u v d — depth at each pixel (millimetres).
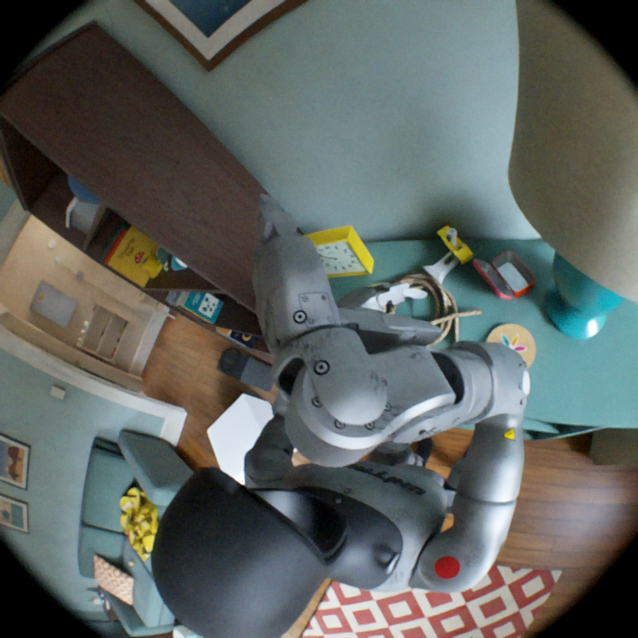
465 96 279
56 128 215
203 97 413
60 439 1228
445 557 152
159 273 961
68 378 1339
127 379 2760
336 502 235
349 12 209
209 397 2124
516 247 454
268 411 1656
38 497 914
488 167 378
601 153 82
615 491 462
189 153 443
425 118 348
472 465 194
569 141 104
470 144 355
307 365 133
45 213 628
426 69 264
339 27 237
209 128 499
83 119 251
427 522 199
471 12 145
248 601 73
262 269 186
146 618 764
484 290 460
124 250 922
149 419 1910
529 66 98
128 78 286
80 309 2401
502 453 180
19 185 368
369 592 835
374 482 266
